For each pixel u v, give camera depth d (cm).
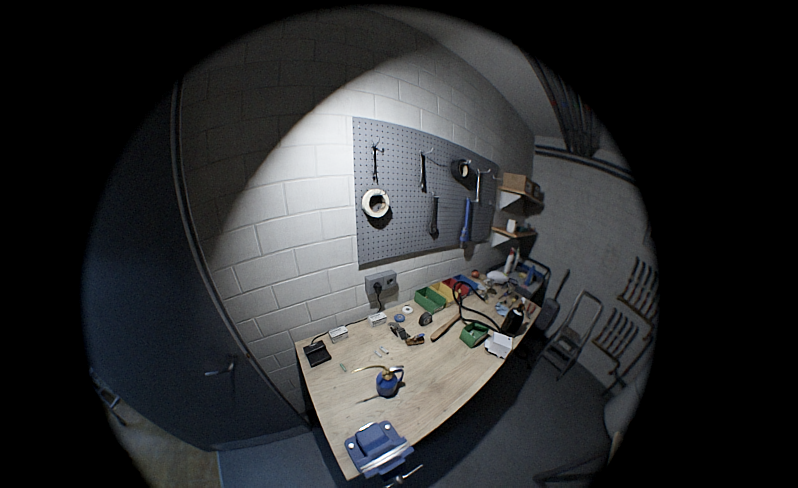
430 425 49.5
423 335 78.6
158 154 14.9
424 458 96.4
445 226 94.3
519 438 90.0
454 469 85.0
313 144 46.8
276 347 80.8
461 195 88.4
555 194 112.8
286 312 74.9
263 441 96.6
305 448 103.3
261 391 70.5
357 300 92.1
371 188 63.9
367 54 29.5
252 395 69.1
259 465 84.2
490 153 84.5
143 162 12.8
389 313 100.7
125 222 16.1
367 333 88.1
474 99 56.5
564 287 135.7
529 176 125.7
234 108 26.3
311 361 72.3
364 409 56.1
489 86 52.1
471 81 47.9
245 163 39.5
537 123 72.8
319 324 87.5
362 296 92.5
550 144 88.0
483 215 108.3
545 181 117.0
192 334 42.8
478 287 122.6
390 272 89.9
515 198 102.4
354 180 59.1
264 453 93.7
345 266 78.9
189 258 33.7
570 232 112.5
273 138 39.3
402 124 54.9
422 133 58.7
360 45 25.6
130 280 22.9
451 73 42.9
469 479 75.4
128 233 18.1
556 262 139.3
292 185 51.5
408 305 106.5
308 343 82.5
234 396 64.1
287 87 29.9
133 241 20.2
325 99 38.1
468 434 106.4
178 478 43.6
